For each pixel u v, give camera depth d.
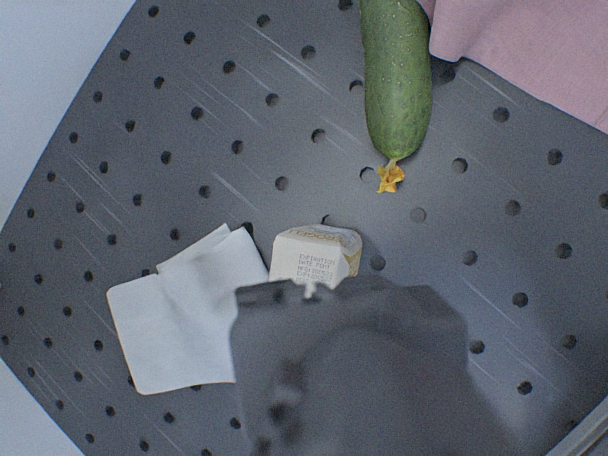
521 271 0.274
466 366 0.097
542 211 0.269
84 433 0.380
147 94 0.342
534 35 0.252
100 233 0.361
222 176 0.327
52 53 0.310
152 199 0.345
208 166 0.330
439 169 0.285
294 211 0.314
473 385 0.058
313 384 0.068
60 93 0.345
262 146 0.318
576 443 0.254
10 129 0.325
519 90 0.268
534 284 0.272
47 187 0.375
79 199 0.365
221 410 0.339
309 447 0.056
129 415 0.364
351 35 0.296
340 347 0.067
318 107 0.305
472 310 0.284
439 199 0.286
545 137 0.266
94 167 0.359
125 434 0.366
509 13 0.243
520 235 0.273
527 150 0.269
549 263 0.269
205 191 0.345
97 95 0.361
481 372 0.284
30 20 0.274
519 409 0.278
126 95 0.347
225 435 0.339
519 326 0.276
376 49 0.254
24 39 0.280
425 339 0.096
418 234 0.291
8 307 0.397
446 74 0.292
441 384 0.053
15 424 0.356
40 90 0.325
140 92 0.343
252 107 0.318
